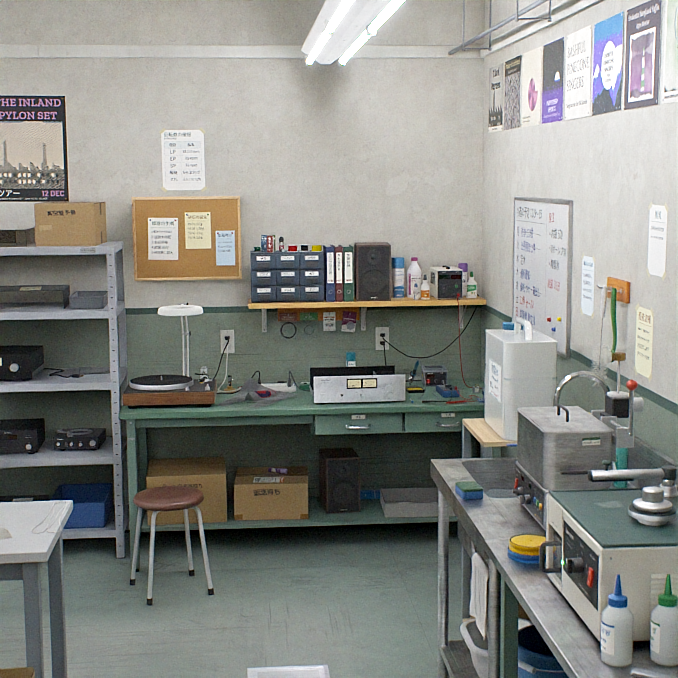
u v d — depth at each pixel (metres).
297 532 6.064
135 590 5.245
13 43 5.757
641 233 3.681
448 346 6.083
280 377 6.091
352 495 5.829
